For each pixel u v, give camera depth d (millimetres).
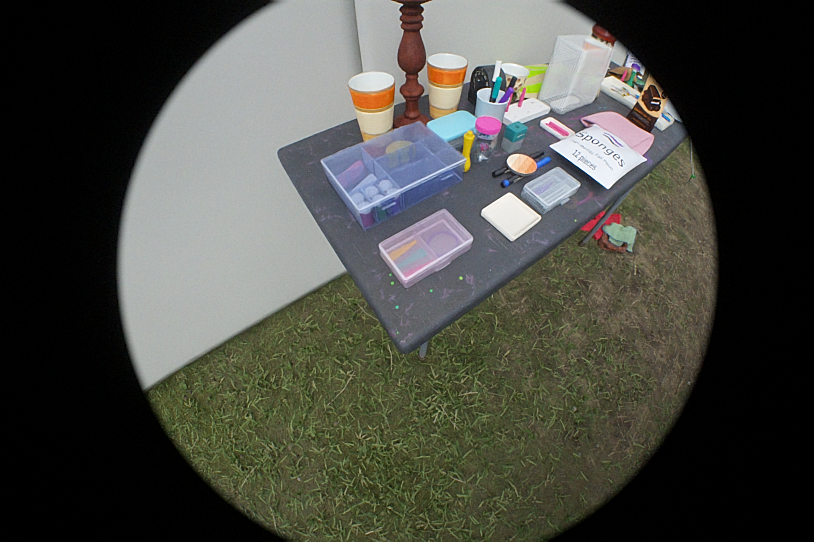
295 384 945
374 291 332
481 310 1105
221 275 676
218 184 506
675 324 1066
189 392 902
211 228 564
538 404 915
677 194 1523
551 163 467
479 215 398
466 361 999
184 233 528
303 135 547
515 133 439
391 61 535
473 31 581
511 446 847
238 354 993
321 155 469
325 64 464
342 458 827
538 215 388
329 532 704
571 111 572
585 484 772
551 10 634
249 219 613
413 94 444
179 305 649
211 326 786
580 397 927
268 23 353
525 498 764
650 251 1275
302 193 425
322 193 419
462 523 730
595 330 1060
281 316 1079
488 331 1059
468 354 1012
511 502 759
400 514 741
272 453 822
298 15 371
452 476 804
